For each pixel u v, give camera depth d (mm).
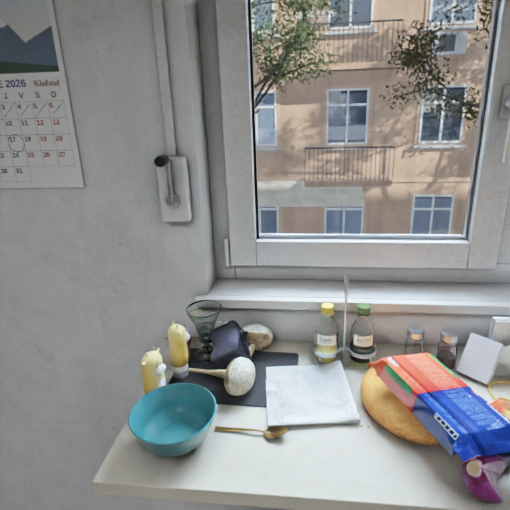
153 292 1079
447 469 696
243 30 925
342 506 652
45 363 1195
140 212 1010
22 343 1180
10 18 890
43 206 1033
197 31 948
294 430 787
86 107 940
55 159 984
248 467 712
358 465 709
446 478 679
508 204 1006
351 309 1006
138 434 738
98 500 1357
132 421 741
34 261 1087
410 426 740
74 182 997
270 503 666
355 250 1066
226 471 705
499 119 928
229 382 847
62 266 1083
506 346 899
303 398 862
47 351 1180
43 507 1397
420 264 1059
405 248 1049
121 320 1118
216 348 944
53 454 1311
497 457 633
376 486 670
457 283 1082
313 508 660
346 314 955
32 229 1057
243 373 855
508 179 968
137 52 889
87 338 1150
